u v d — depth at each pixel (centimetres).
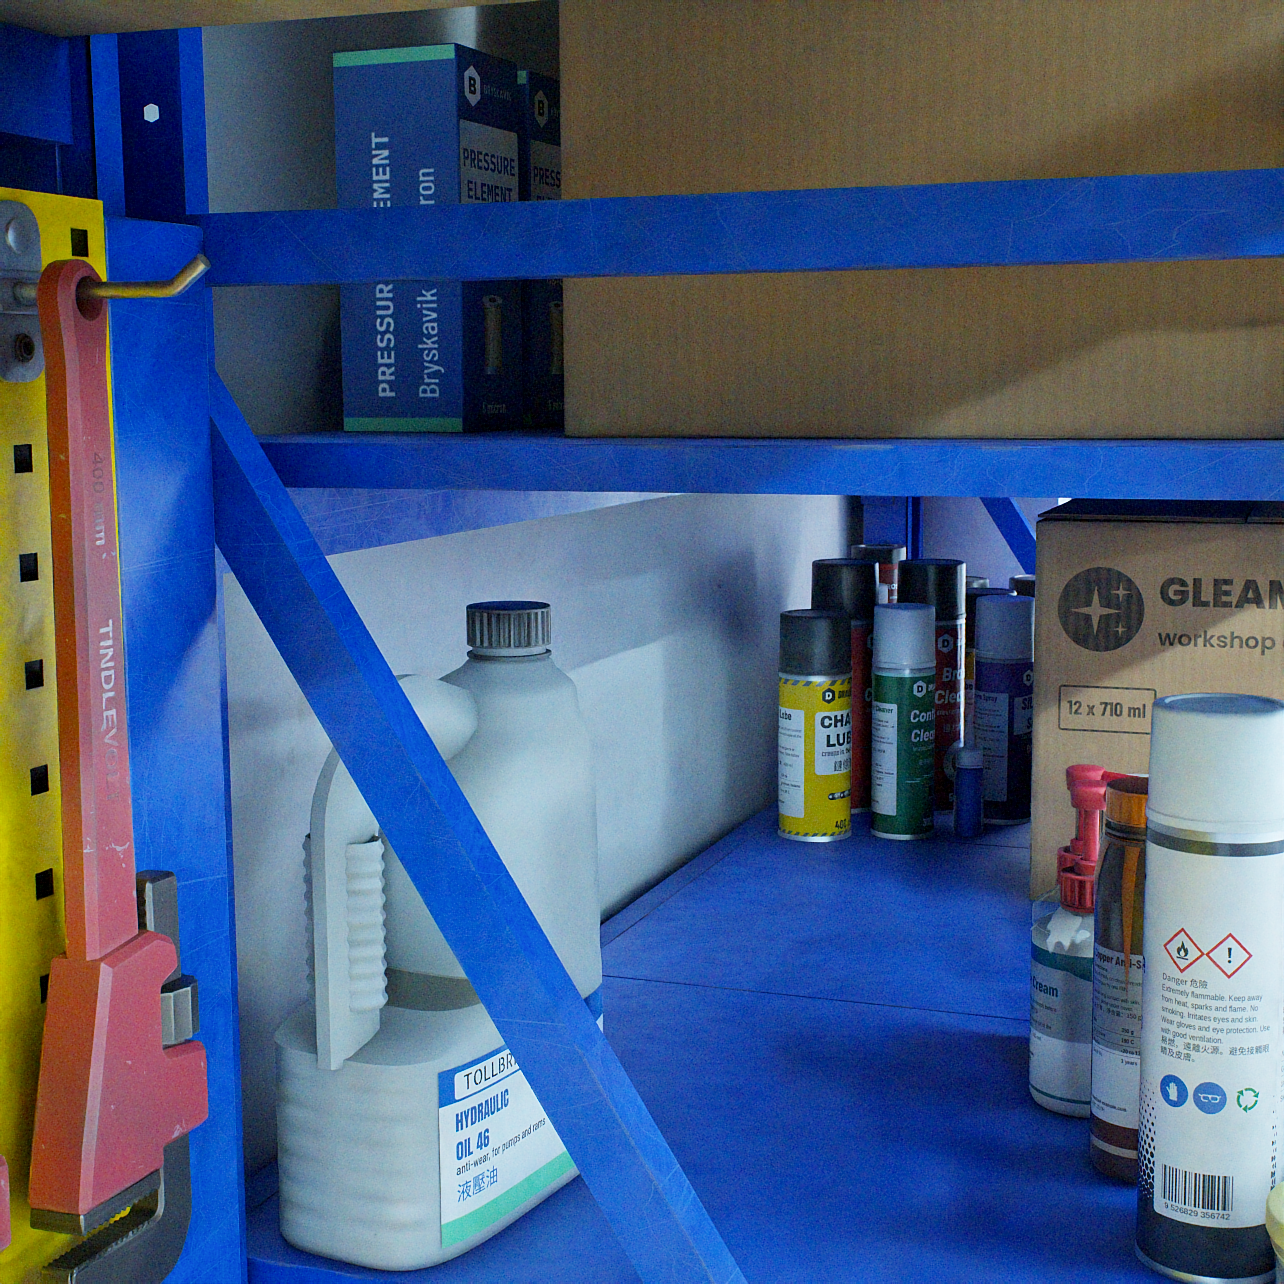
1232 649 146.1
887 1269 90.7
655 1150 79.7
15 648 69.7
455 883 79.9
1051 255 68.5
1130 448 73.8
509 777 95.6
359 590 114.3
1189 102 78.2
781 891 157.0
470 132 98.3
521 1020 79.6
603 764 152.4
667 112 86.0
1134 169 79.2
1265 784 85.9
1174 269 79.1
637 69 86.2
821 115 83.5
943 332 82.8
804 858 167.6
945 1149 104.6
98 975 68.8
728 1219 96.1
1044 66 80.0
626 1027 124.5
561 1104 79.5
